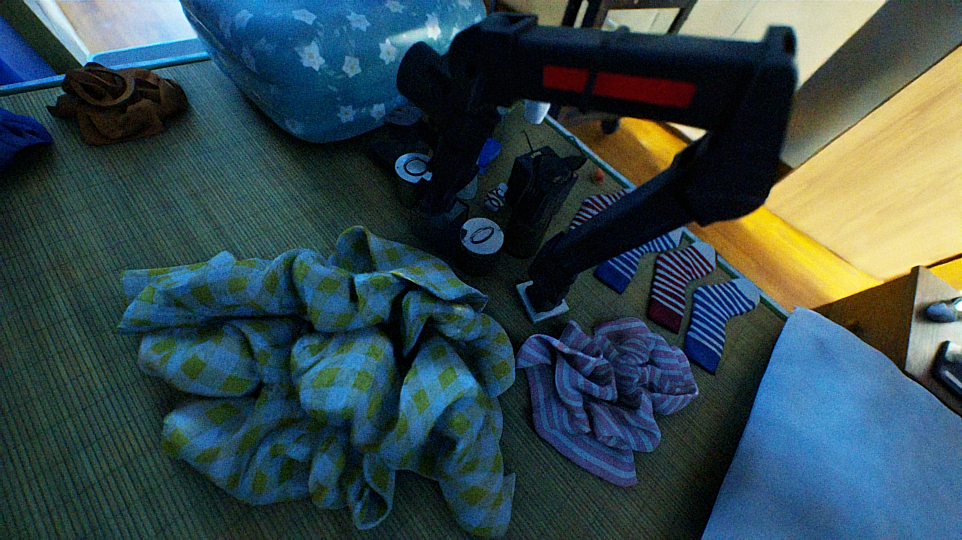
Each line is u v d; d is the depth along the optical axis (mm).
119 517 346
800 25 1337
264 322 419
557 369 496
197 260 498
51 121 562
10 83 626
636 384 504
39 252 457
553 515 431
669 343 606
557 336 564
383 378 381
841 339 568
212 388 360
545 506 434
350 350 386
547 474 454
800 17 1326
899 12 1379
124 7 1486
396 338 492
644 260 699
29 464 352
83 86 554
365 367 371
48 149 535
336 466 361
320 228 570
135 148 571
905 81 1463
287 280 421
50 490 345
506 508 377
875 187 1441
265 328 409
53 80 612
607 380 488
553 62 258
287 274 423
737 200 249
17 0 776
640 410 457
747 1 1410
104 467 363
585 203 734
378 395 370
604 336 530
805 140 1811
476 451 367
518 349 537
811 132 1776
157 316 393
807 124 1770
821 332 586
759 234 1654
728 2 1454
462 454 346
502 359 454
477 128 353
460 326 429
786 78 186
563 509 437
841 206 1558
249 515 369
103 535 338
